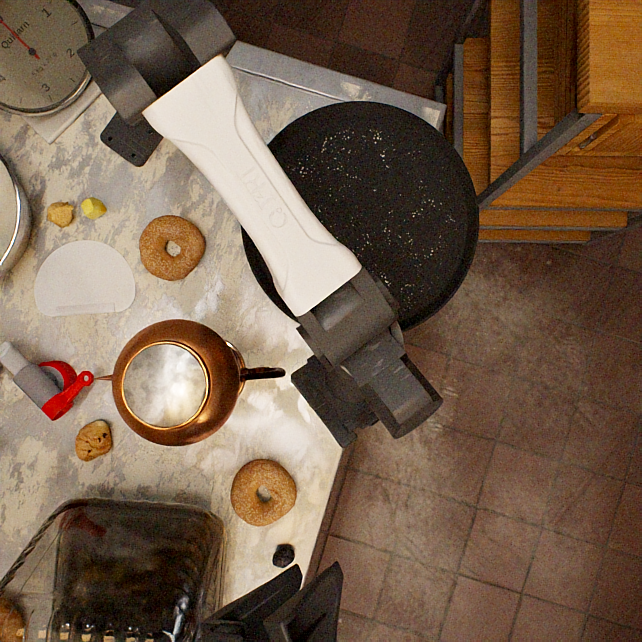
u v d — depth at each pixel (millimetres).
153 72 394
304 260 405
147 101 343
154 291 753
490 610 1633
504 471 1647
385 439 1647
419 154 762
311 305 418
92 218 750
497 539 1640
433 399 471
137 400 465
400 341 505
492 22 1202
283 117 763
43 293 749
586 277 1667
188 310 753
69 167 758
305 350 753
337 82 765
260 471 720
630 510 1646
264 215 387
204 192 759
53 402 682
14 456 745
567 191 1192
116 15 766
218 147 366
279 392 750
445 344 1656
